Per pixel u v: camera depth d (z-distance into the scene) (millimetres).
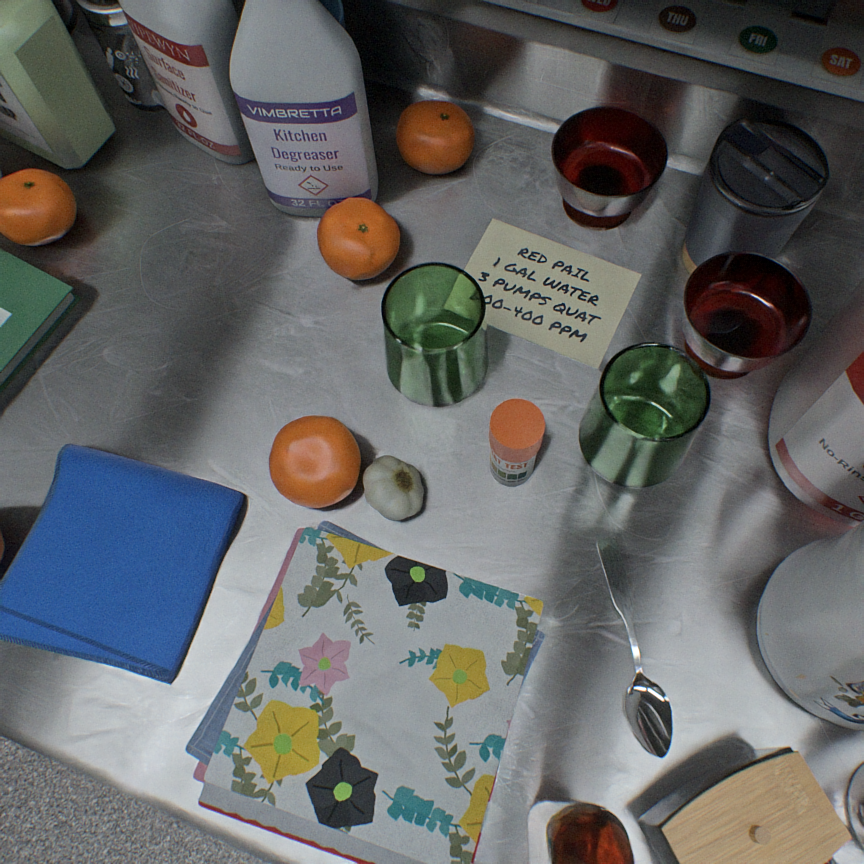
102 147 775
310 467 598
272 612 600
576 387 667
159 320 701
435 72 770
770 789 485
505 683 577
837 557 479
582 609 599
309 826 546
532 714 572
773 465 638
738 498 628
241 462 650
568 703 575
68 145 728
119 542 617
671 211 731
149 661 583
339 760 560
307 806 550
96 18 692
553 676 582
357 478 615
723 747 561
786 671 543
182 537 614
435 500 634
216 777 558
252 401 670
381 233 679
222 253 726
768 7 549
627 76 690
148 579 605
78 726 577
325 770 558
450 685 577
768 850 473
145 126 783
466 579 606
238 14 801
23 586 606
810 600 504
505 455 573
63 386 679
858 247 712
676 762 558
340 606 600
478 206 738
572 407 661
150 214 744
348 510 632
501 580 609
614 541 615
